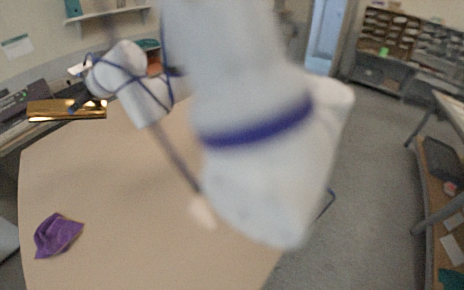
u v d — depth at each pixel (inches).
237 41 4.99
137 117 15.83
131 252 14.04
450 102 42.30
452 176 38.42
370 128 79.27
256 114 5.27
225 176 6.82
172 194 19.59
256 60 5.34
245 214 7.92
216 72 5.51
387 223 41.19
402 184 51.45
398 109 97.71
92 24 44.09
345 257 35.86
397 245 35.63
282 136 5.71
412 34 86.63
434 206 35.06
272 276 34.22
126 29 54.42
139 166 22.92
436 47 79.23
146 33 61.55
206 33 4.89
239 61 5.26
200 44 5.13
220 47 5.06
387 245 36.24
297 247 39.28
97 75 14.27
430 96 98.32
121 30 53.13
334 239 39.93
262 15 5.02
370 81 114.11
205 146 6.93
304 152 6.32
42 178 20.04
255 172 6.16
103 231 15.32
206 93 6.11
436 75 77.11
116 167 22.64
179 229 16.32
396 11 79.28
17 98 27.23
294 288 31.74
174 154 8.42
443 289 19.23
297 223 5.93
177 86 18.30
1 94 25.25
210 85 5.87
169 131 29.23
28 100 28.59
